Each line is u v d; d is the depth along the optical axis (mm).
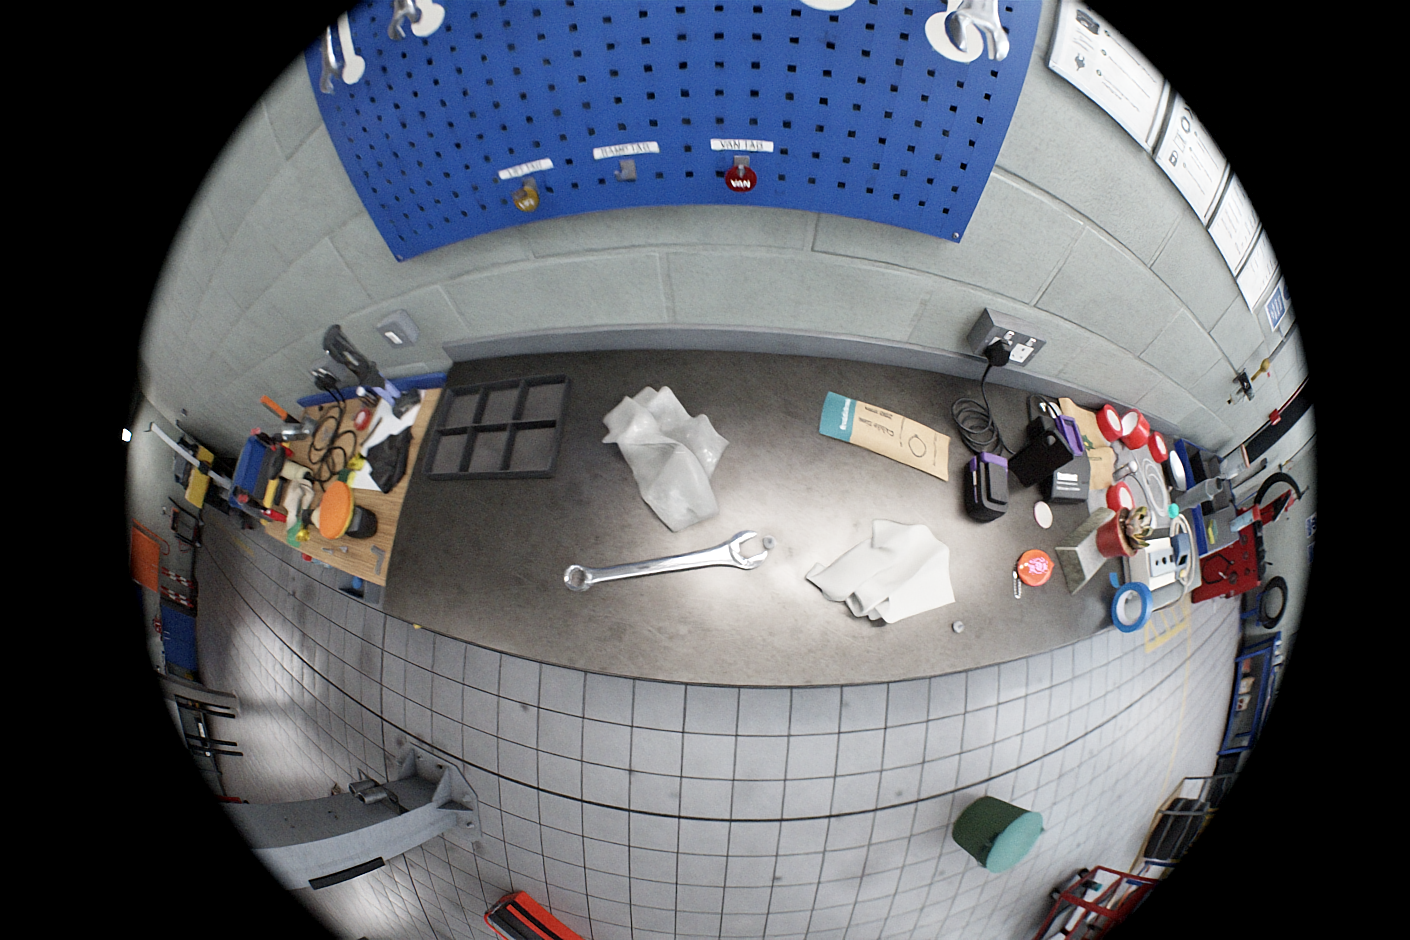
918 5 96
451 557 549
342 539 630
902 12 113
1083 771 885
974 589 524
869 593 492
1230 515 494
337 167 202
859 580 503
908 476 603
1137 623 385
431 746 1072
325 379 632
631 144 317
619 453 622
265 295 339
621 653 500
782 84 239
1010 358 566
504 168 318
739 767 1133
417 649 1254
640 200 396
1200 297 211
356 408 788
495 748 1114
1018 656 471
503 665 1264
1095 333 475
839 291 560
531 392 672
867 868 892
